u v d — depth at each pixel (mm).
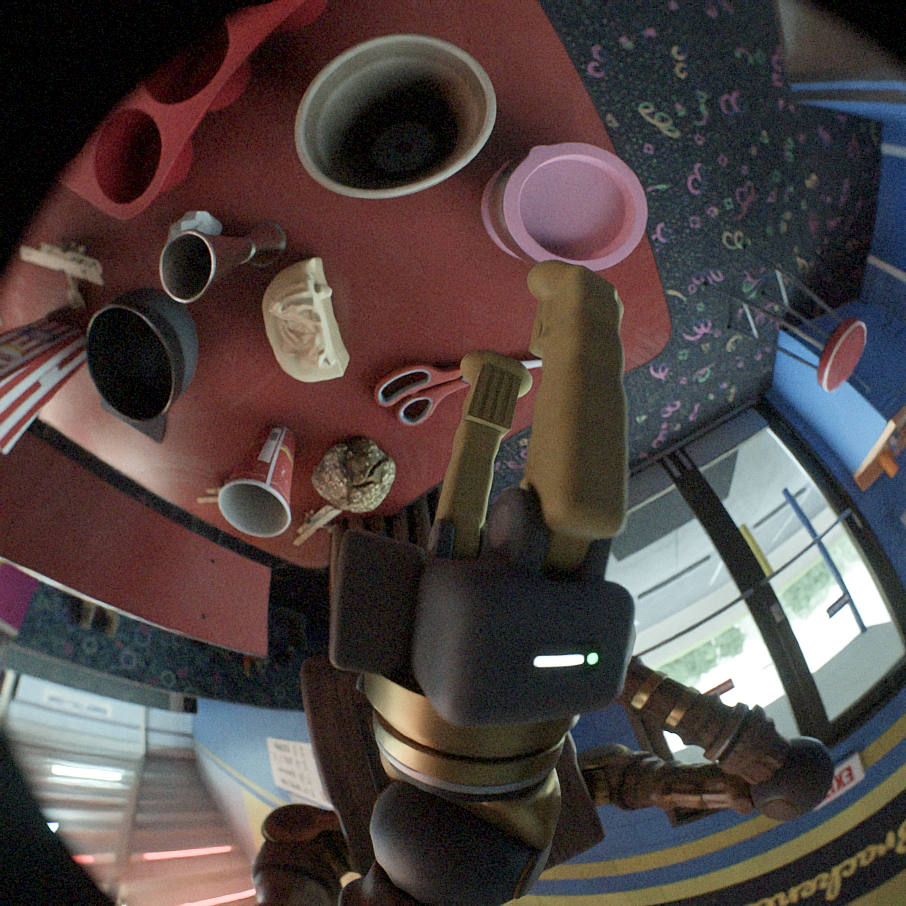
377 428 332
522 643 52
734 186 532
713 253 818
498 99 81
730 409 1712
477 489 133
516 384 143
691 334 1173
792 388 1406
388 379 278
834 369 628
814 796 92
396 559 68
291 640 1916
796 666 1003
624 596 68
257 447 225
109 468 424
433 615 54
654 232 738
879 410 758
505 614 51
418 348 274
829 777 98
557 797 68
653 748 1156
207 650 1127
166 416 161
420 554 72
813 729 776
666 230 731
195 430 200
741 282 945
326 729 216
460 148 89
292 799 1705
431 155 113
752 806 138
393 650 64
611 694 61
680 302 1019
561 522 57
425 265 206
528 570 59
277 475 231
